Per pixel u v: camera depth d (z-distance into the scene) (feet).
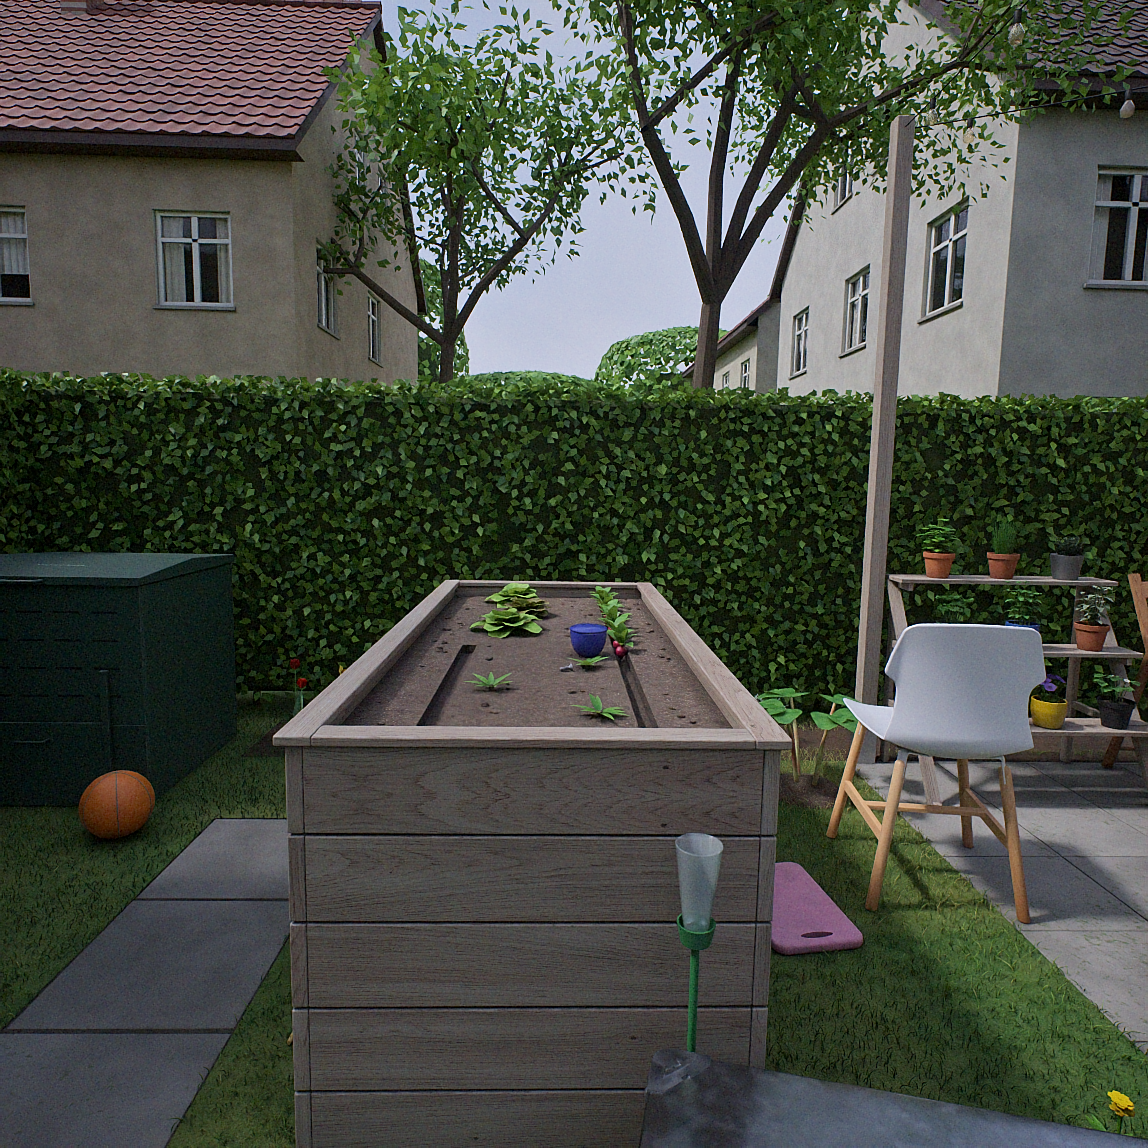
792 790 9.261
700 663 5.499
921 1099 3.371
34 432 11.432
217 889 7.019
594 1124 4.162
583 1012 4.082
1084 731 9.012
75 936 6.271
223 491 11.616
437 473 11.600
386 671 5.794
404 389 11.304
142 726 8.625
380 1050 4.073
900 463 11.679
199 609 9.884
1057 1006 5.642
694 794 3.957
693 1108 3.300
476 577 11.714
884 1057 5.108
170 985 5.694
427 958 4.020
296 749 3.866
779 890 6.999
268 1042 5.141
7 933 6.294
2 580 8.220
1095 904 7.035
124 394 11.280
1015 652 6.383
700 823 3.977
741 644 12.106
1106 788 9.759
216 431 11.509
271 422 11.472
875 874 6.841
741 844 3.997
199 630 9.893
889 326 9.817
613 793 3.944
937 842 8.194
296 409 11.415
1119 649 9.700
